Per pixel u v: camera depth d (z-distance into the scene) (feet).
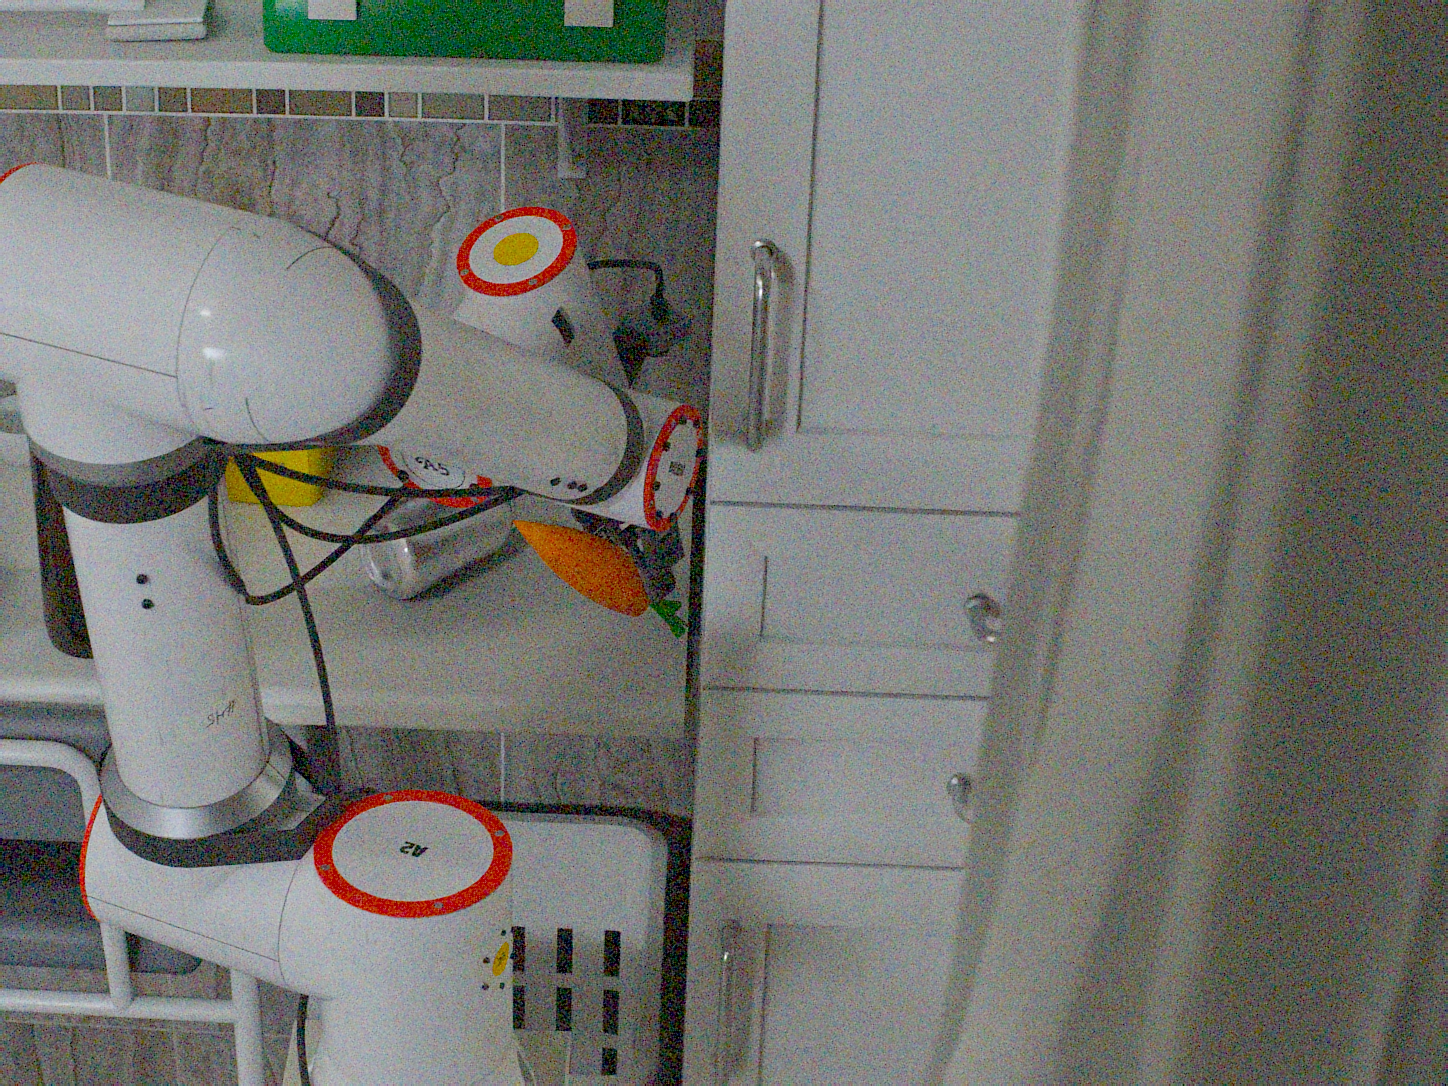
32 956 7.792
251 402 5.161
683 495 6.481
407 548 7.496
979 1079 2.465
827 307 6.707
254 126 7.798
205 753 5.938
